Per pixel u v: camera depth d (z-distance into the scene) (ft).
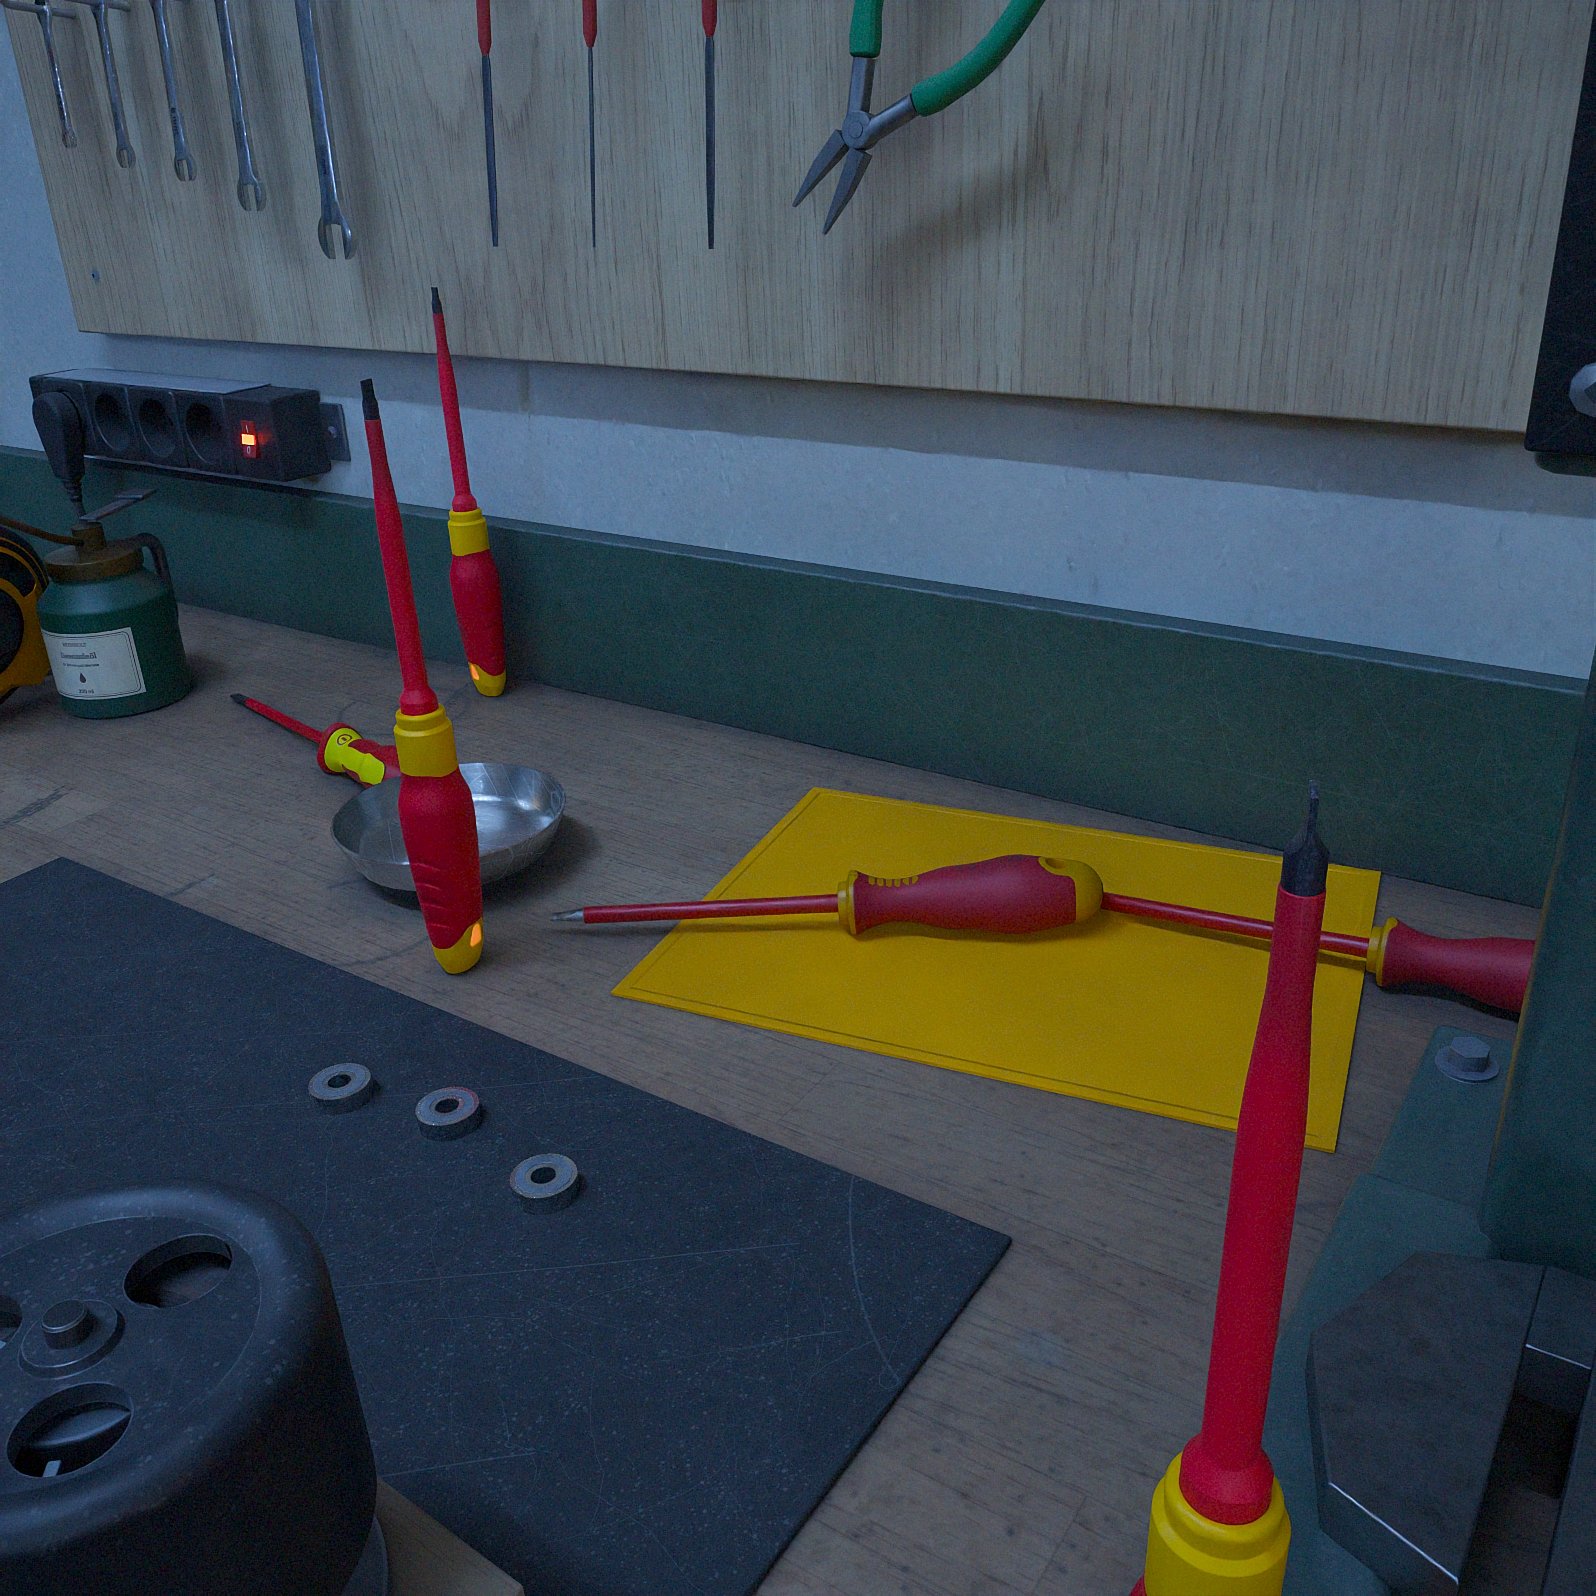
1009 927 1.971
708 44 2.124
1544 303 1.732
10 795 2.593
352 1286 1.441
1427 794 2.054
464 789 1.887
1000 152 2.031
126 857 2.349
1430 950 1.812
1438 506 1.955
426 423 2.978
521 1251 1.478
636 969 1.971
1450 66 1.693
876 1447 1.255
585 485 2.800
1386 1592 0.961
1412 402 1.857
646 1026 1.855
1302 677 2.091
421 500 3.075
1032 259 2.064
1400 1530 0.942
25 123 3.342
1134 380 2.049
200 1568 0.779
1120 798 2.336
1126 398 2.066
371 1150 1.634
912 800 2.429
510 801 2.379
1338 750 2.103
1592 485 1.842
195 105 2.898
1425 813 2.066
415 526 3.028
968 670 2.404
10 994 1.963
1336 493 2.024
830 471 2.477
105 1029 1.877
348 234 2.679
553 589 2.872
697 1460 1.238
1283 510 2.074
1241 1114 0.661
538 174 2.490
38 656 2.972
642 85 2.309
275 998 1.929
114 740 2.813
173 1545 0.763
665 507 2.709
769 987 1.917
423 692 1.822
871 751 2.582
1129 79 1.898
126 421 3.434
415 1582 0.998
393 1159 1.618
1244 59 1.813
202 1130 1.678
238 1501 0.788
